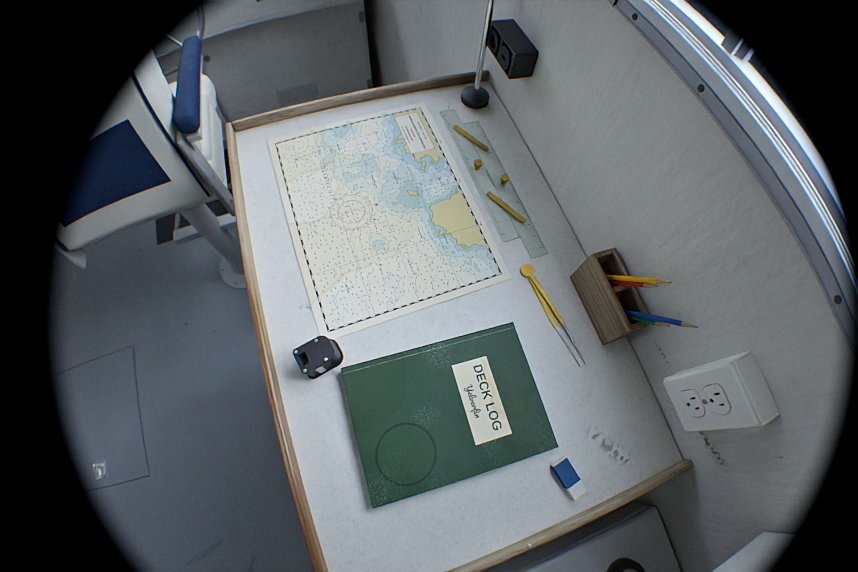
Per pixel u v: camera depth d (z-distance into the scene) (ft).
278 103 5.301
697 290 1.262
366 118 2.054
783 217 0.857
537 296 1.774
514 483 1.490
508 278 1.791
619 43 1.198
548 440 1.507
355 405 1.485
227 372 4.403
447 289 1.743
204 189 2.421
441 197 1.913
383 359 1.557
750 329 1.087
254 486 4.011
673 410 1.572
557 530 1.384
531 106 1.912
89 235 2.269
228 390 4.334
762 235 0.955
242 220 1.707
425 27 3.005
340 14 4.364
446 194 1.922
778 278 0.943
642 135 1.272
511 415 1.527
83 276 4.604
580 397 1.634
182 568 3.600
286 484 4.057
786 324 0.954
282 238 1.761
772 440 1.088
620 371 1.691
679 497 1.674
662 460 1.569
